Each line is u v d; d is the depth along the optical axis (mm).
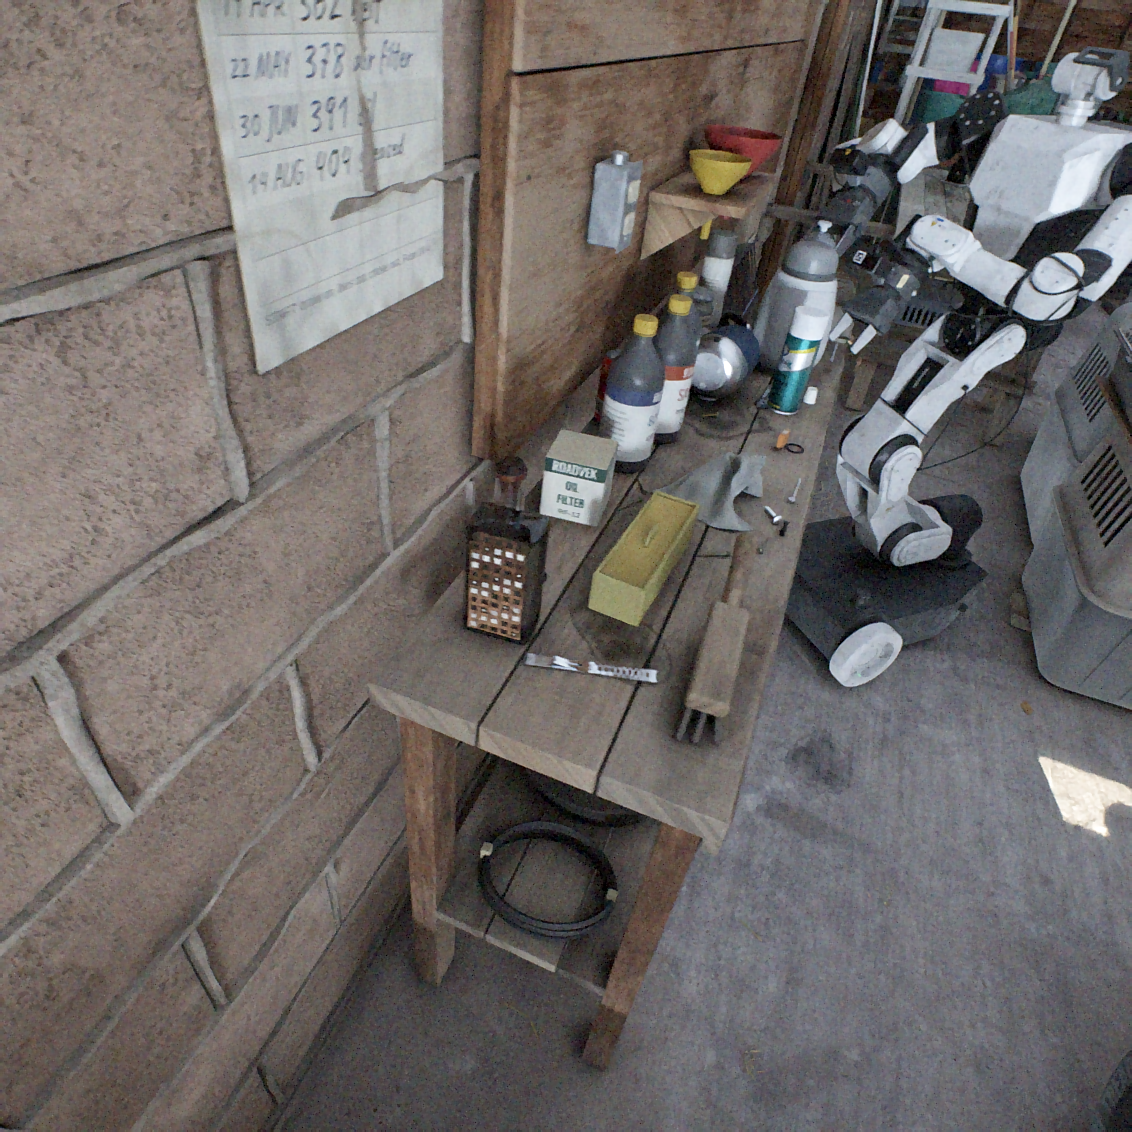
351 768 998
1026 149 1460
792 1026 1331
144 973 692
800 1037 1318
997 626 2280
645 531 951
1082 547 2014
